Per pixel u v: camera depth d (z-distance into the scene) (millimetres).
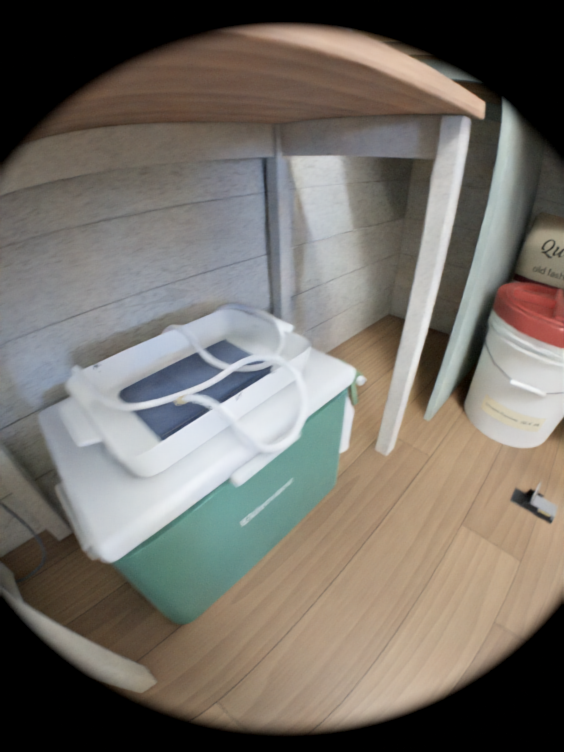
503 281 911
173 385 474
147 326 640
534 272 831
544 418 719
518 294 720
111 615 510
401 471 762
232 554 499
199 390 455
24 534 605
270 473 473
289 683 433
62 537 623
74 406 391
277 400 474
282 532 615
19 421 522
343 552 609
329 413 536
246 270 764
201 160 525
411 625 494
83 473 370
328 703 405
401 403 690
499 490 701
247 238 725
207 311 732
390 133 457
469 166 960
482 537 613
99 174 457
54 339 517
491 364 768
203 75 209
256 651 473
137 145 441
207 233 647
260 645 480
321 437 554
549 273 802
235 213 673
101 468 377
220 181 614
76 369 441
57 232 452
